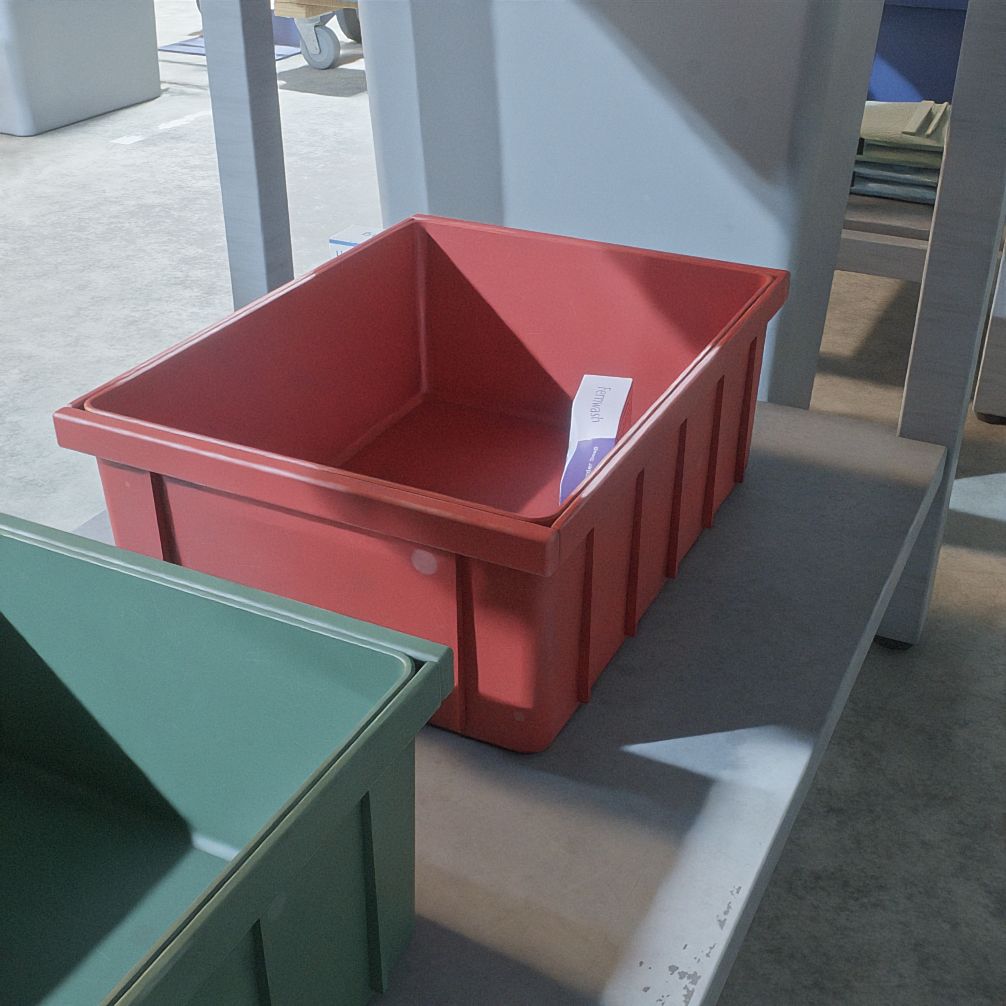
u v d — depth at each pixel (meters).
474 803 0.658
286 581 0.704
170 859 0.618
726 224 1.174
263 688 0.561
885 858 0.897
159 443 0.680
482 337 1.021
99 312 1.779
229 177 1.192
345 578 0.682
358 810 0.491
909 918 0.851
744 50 1.091
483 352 1.026
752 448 0.995
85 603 0.592
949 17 1.794
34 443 1.440
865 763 0.982
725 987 0.803
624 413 0.905
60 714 0.638
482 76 1.211
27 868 0.613
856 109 1.223
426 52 1.225
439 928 0.588
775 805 0.657
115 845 0.626
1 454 1.417
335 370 0.940
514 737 0.682
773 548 0.869
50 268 1.932
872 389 1.561
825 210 1.215
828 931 0.842
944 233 0.928
